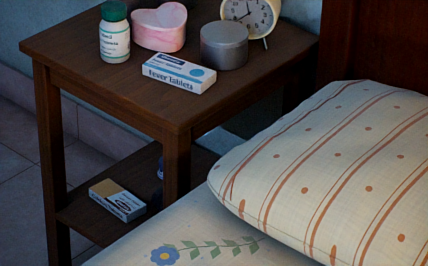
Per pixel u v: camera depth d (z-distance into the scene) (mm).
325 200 1505
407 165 1523
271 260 1567
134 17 1958
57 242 2215
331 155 1560
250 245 1592
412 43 1845
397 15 1841
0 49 2778
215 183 1598
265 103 2218
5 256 2348
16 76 2762
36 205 2488
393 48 1876
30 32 2660
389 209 1470
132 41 1991
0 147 2664
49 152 2094
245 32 1914
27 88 2751
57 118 2068
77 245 2381
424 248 1429
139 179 2266
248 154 1613
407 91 1739
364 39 1910
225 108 1906
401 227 1451
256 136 1679
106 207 2184
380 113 1638
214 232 1616
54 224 2192
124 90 1860
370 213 1474
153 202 2173
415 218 1456
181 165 1858
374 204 1481
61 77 1981
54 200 2156
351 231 1471
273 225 1535
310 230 1500
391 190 1490
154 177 2273
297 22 2068
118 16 1881
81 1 2477
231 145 2341
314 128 1629
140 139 2531
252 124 2270
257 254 1579
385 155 1543
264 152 1601
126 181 2260
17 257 2346
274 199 1533
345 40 1907
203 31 1914
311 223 1500
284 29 2037
